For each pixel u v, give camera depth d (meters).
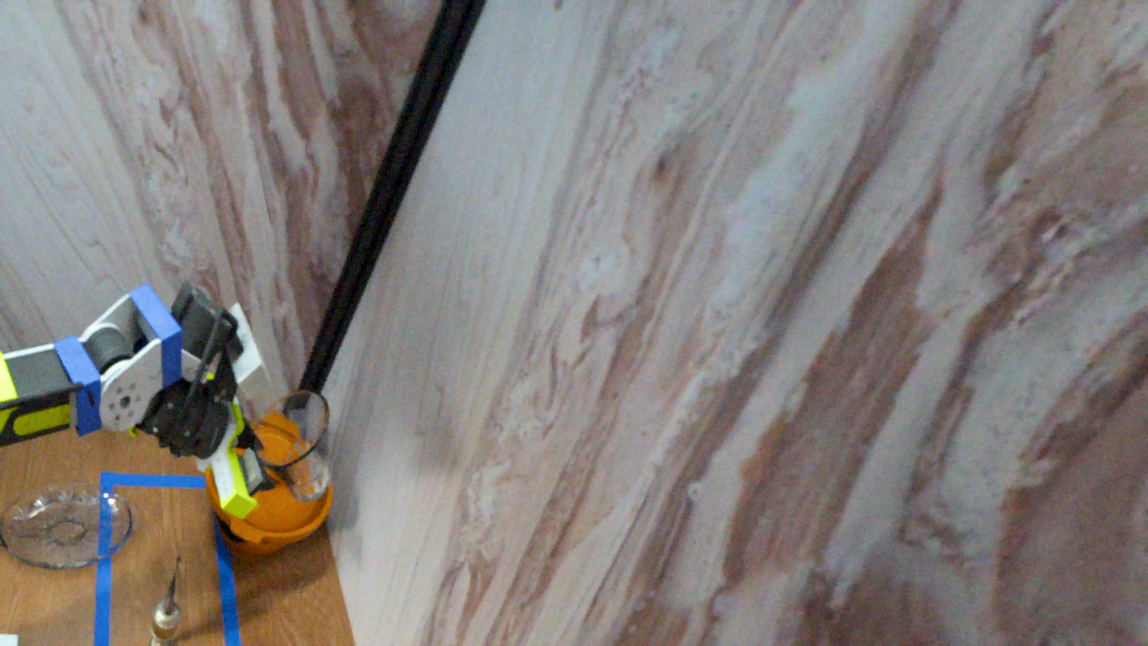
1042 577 0.204
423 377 0.623
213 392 0.444
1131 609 0.186
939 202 0.232
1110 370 0.191
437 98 0.595
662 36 0.355
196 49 0.599
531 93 0.469
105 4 0.573
